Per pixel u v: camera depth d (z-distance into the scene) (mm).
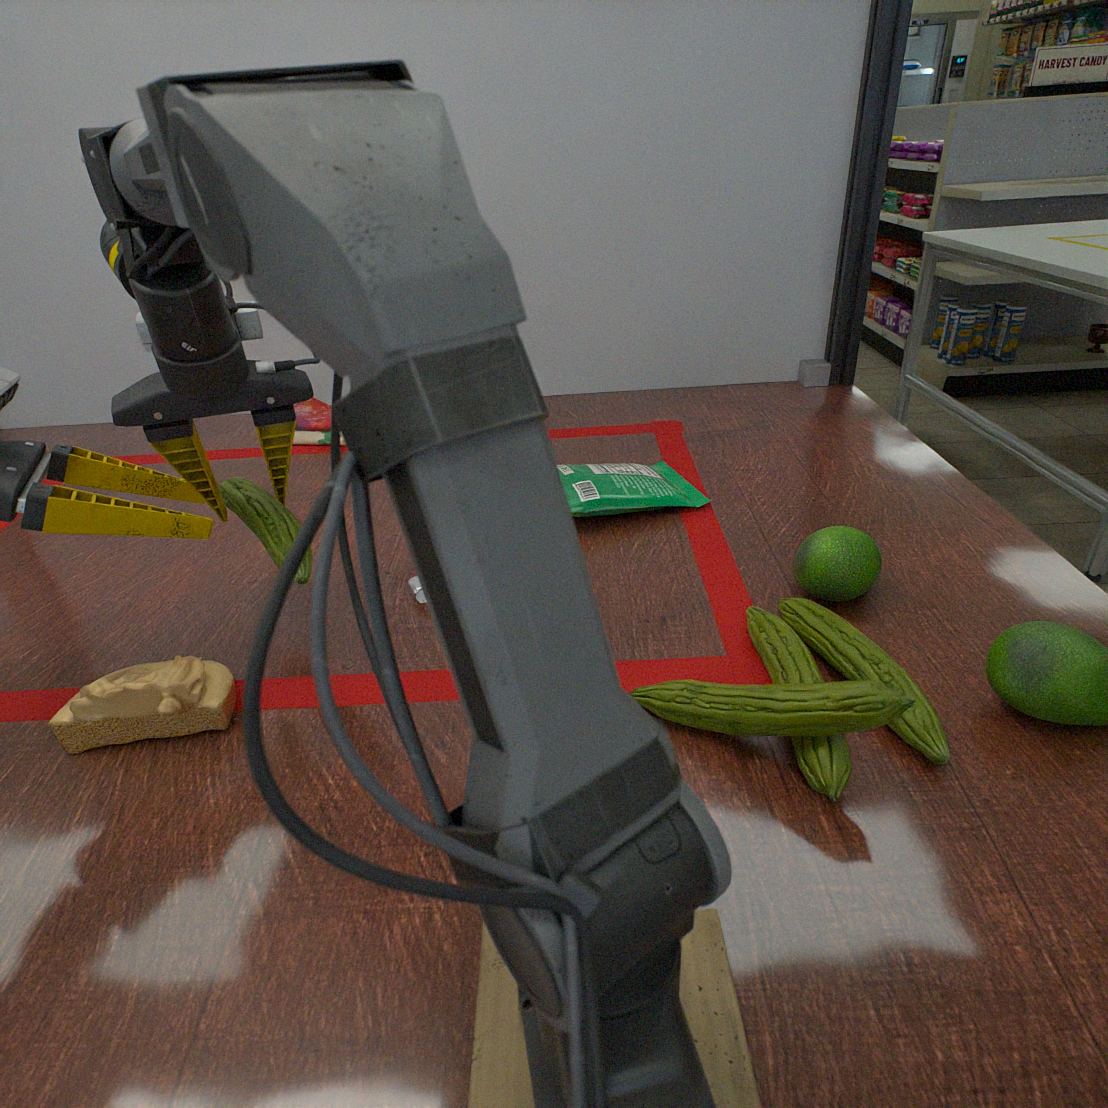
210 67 965
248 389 552
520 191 1046
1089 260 1877
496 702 232
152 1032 364
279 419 584
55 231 1066
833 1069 332
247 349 1159
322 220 202
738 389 1174
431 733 535
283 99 217
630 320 1142
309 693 582
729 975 363
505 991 362
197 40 950
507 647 227
